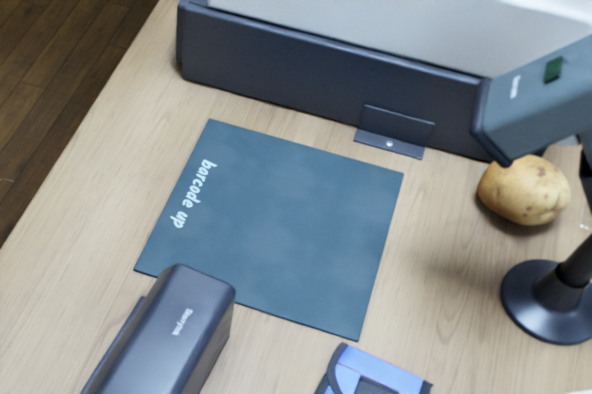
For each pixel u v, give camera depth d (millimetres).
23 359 708
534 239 815
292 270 775
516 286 767
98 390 600
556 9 717
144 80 930
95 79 2233
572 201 848
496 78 619
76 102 2176
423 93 828
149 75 936
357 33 807
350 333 735
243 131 884
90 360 710
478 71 793
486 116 596
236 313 746
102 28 2366
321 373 713
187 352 620
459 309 760
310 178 847
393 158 874
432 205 836
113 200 821
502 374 720
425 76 810
